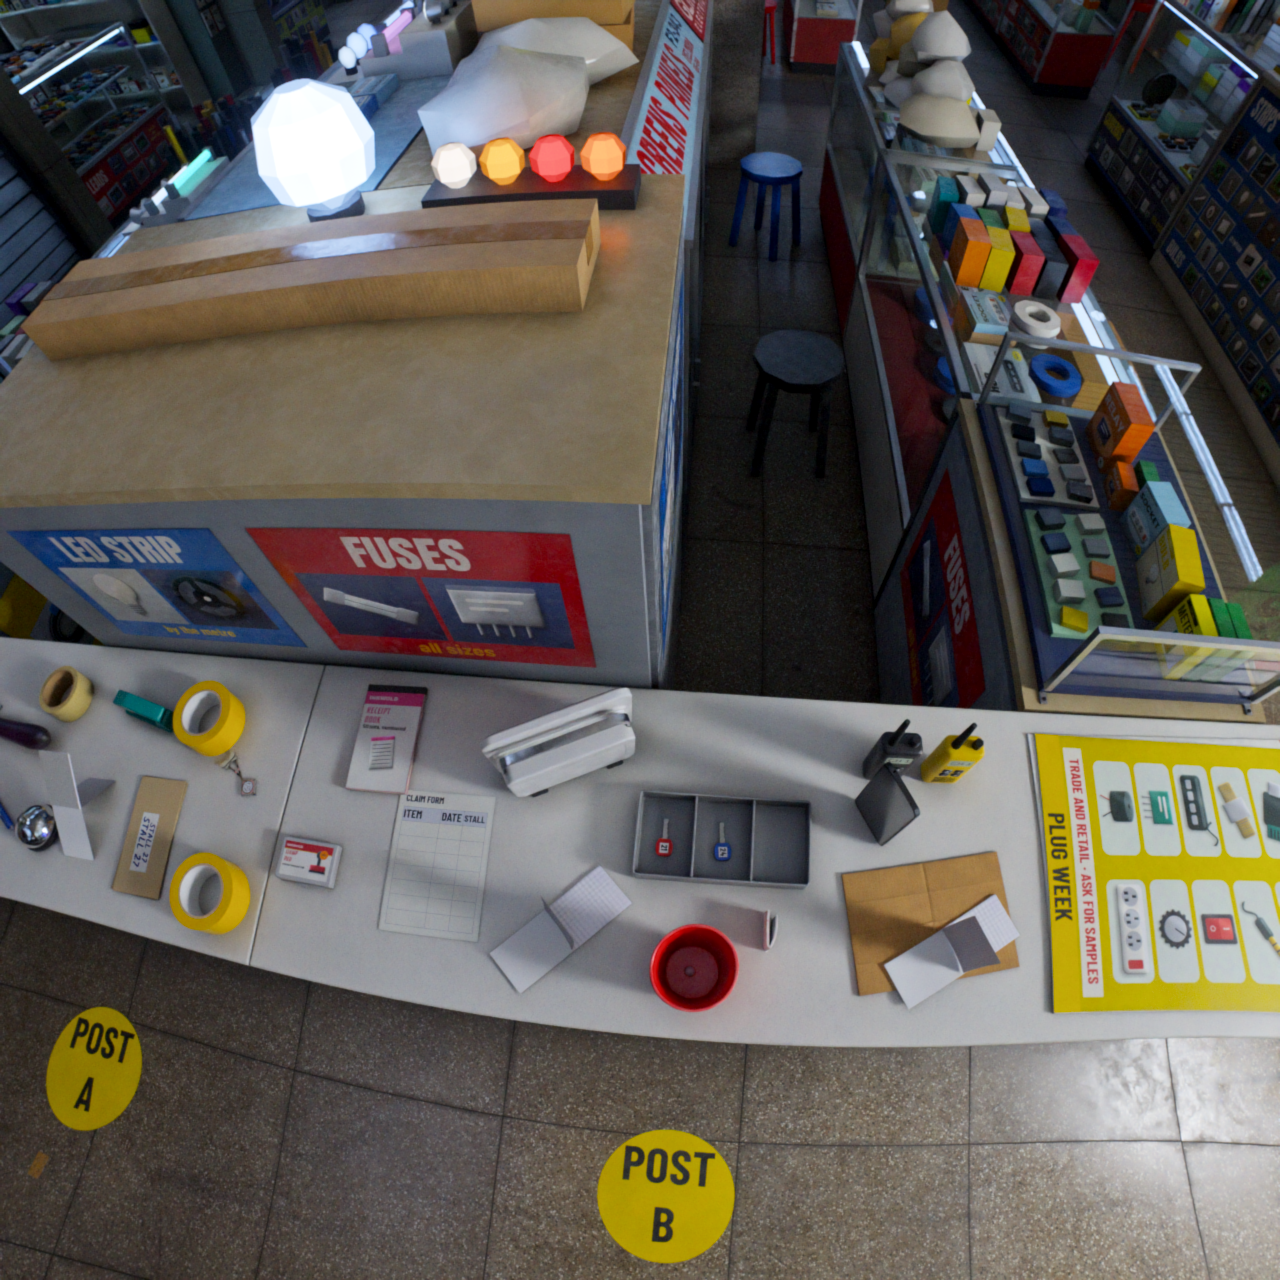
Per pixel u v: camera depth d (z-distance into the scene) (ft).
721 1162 4.963
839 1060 5.301
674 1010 2.851
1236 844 2.948
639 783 3.348
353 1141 5.100
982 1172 4.740
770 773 3.337
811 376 6.969
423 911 3.092
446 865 3.192
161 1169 4.946
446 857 3.210
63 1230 4.725
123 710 3.665
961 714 3.419
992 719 3.395
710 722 3.476
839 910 3.012
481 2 4.163
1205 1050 4.990
